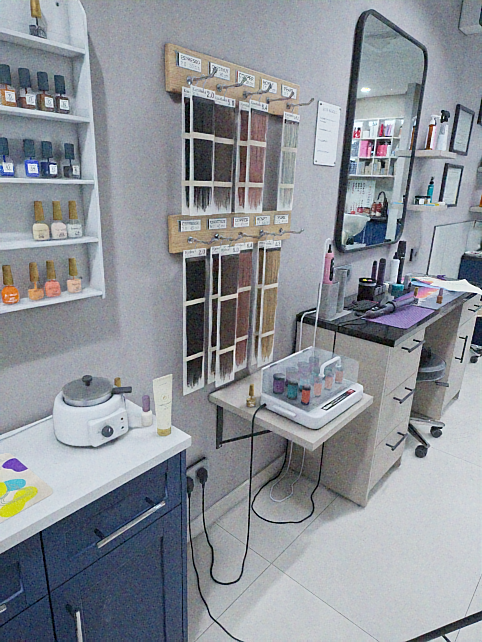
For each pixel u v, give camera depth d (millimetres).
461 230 3528
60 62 922
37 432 1025
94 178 980
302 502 1910
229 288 1398
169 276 1306
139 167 1140
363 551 1666
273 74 1442
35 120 911
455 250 3532
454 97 2741
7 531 740
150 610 1100
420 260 2976
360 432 1806
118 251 1152
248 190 1368
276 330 1819
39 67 894
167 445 994
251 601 1452
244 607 1431
